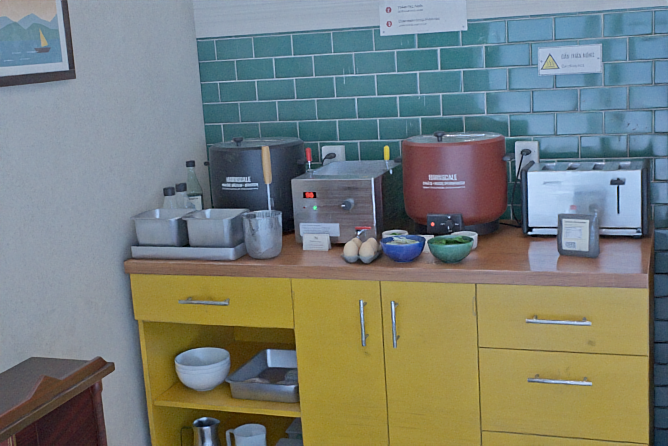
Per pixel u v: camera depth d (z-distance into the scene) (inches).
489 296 101.22
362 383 108.52
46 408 87.53
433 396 105.84
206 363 126.32
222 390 122.30
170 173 129.57
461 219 111.26
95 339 113.08
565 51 119.01
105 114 114.76
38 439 101.78
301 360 110.62
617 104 118.33
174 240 114.15
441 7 123.16
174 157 130.57
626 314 96.64
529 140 122.97
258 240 109.89
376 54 127.56
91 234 112.17
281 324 110.54
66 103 107.42
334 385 109.81
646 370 97.12
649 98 116.89
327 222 114.90
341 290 107.01
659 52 115.40
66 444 100.60
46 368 97.44
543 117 121.74
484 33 122.10
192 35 135.20
